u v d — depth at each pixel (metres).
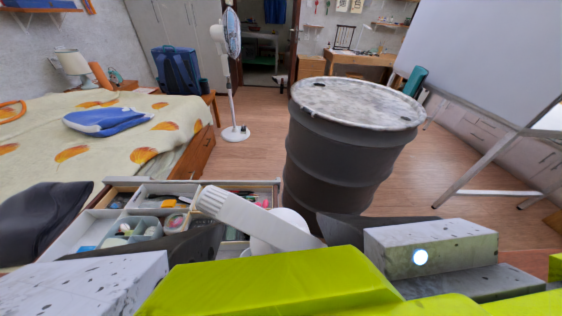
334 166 0.747
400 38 2.944
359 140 0.636
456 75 1.237
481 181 1.712
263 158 1.728
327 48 2.866
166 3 2.054
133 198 0.518
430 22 1.467
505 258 0.389
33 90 1.270
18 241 0.471
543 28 0.824
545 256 0.399
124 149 0.873
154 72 2.533
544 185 1.581
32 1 1.130
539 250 0.410
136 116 1.027
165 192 0.589
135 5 2.045
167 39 2.285
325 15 2.678
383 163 0.738
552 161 1.536
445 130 2.526
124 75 2.074
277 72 4.272
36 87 1.286
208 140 1.625
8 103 1.000
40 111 1.057
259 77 3.833
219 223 0.102
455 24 1.254
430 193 1.535
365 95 0.910
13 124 0.935
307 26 2.755
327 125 0.653
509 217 1.395
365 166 0.724
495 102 1.006
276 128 2.195
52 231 0.540
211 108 2.488
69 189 0.622
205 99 1.644
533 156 1.653
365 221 0.071
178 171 1.104
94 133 0.896
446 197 1.295
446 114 2.509
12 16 1.151
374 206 1.380
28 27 1.232
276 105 2.741
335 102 0.801
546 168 1.571
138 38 2.277
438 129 2.533
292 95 0.762
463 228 0.054
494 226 1.318
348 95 0.889
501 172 1.851
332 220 0.087
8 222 0.518
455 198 1.511
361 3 2.543
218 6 2.104
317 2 2.538
